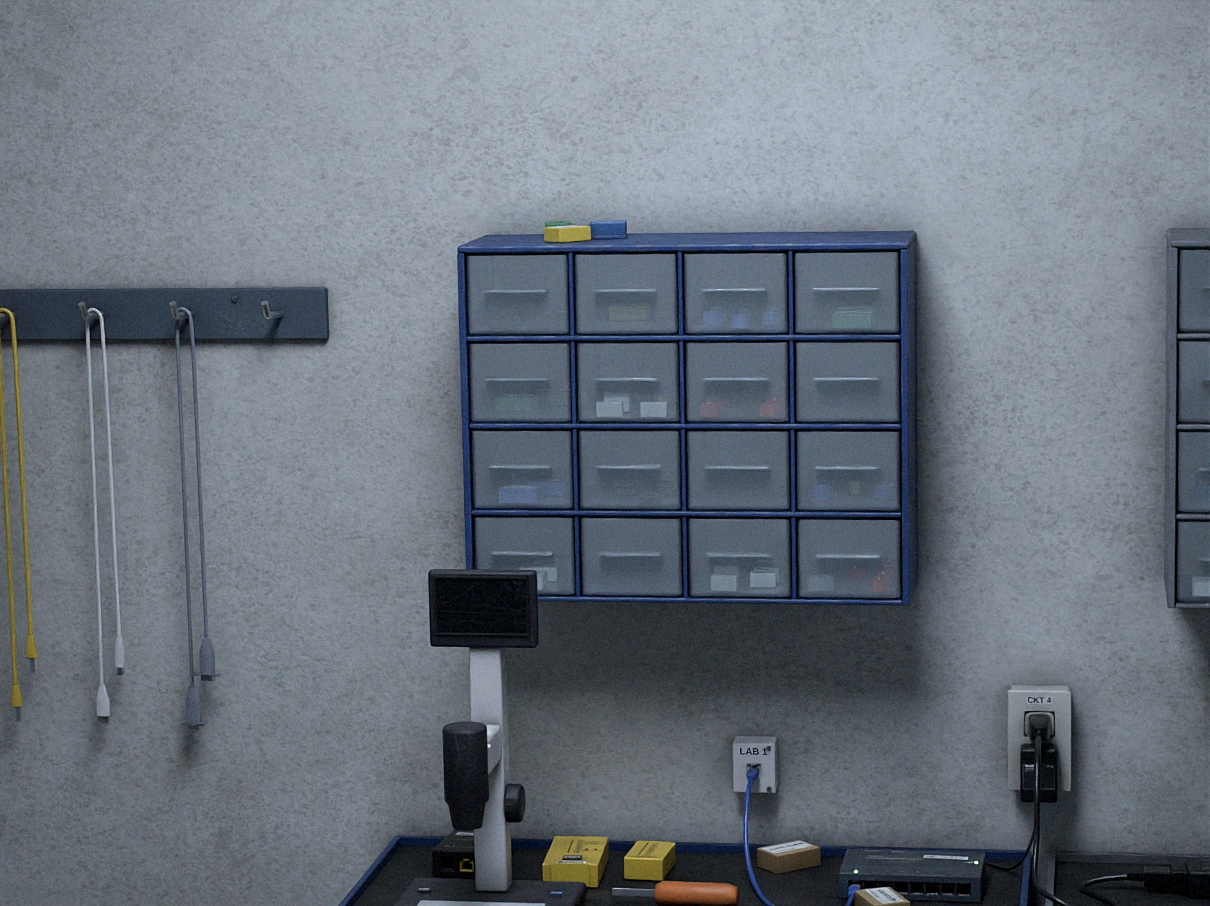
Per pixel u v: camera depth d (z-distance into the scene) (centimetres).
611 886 348.5
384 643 364.8
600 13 348.8
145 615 369.1
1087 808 354.1
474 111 352.9
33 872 376.8
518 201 353.7
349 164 356.3
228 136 358.1
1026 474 349.1
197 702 364.7
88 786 373.8
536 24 350.2
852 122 346.1
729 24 346.6
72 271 363.8
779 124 347.4
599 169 351.6
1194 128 340.0
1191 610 348.5
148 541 367.6
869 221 347.5
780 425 336.5
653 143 350.1
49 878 376.6
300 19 354.6
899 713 355.9
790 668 357.2
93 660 371.1
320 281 359.1
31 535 369.9
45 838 375.8
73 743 373.3
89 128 360.7
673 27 347.7
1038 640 351.9
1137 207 342.4
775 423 337.1
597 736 362.3
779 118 347.3
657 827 362.9
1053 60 341.4
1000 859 355.7
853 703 356.6
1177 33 338.7
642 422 340.2
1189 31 338.5
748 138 348.3
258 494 364.4
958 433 349.7
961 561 351.9
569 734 362.8
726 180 349.4
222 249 360.4
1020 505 349.8
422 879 345.2
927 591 353.1
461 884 342.9
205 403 363.7
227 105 357.6
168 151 359.6
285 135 357.0
